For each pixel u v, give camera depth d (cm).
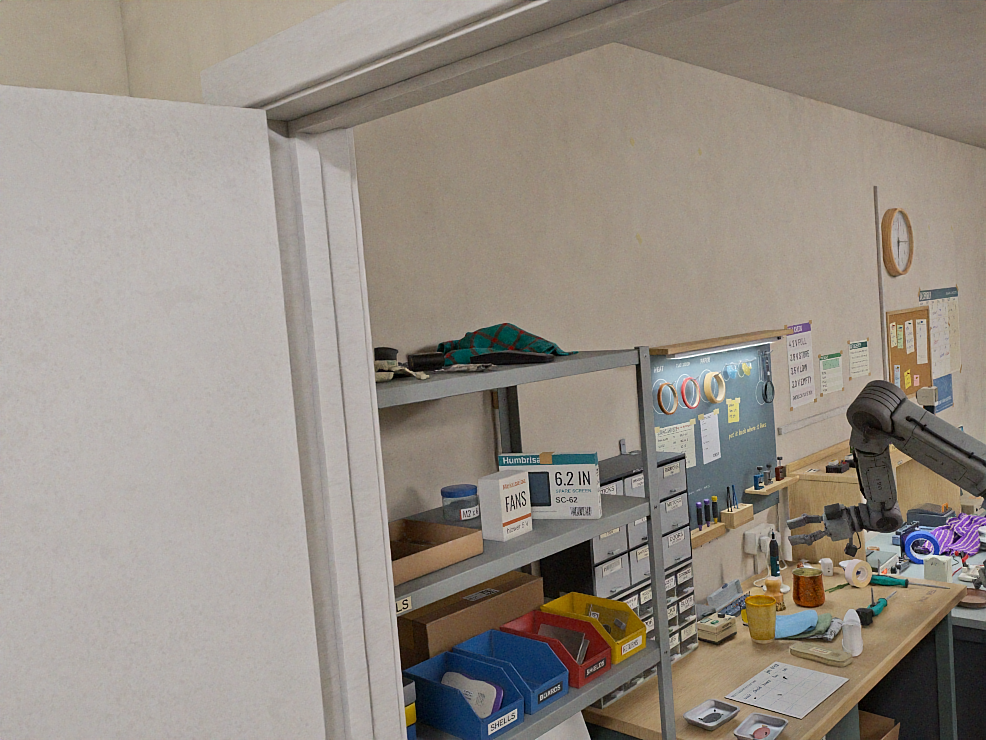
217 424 79.4
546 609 183.4
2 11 92.4
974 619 273.4
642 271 250.4
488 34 66.6
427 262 190.1
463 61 72.3
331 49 74.7
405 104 81.2
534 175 216.5
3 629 68.1
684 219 267.4
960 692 281.5
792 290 321.3
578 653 172.2
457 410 196.0
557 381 221.8
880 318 385.0
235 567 80.4
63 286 71.0
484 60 70.8
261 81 82.0
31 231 69.5
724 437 279.6
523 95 213.9
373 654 96.5
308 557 85.3
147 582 75.2
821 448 337.8
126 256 74.2
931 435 182.7
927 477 380.5
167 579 76.4
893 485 202.5
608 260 238.5
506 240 208.7
